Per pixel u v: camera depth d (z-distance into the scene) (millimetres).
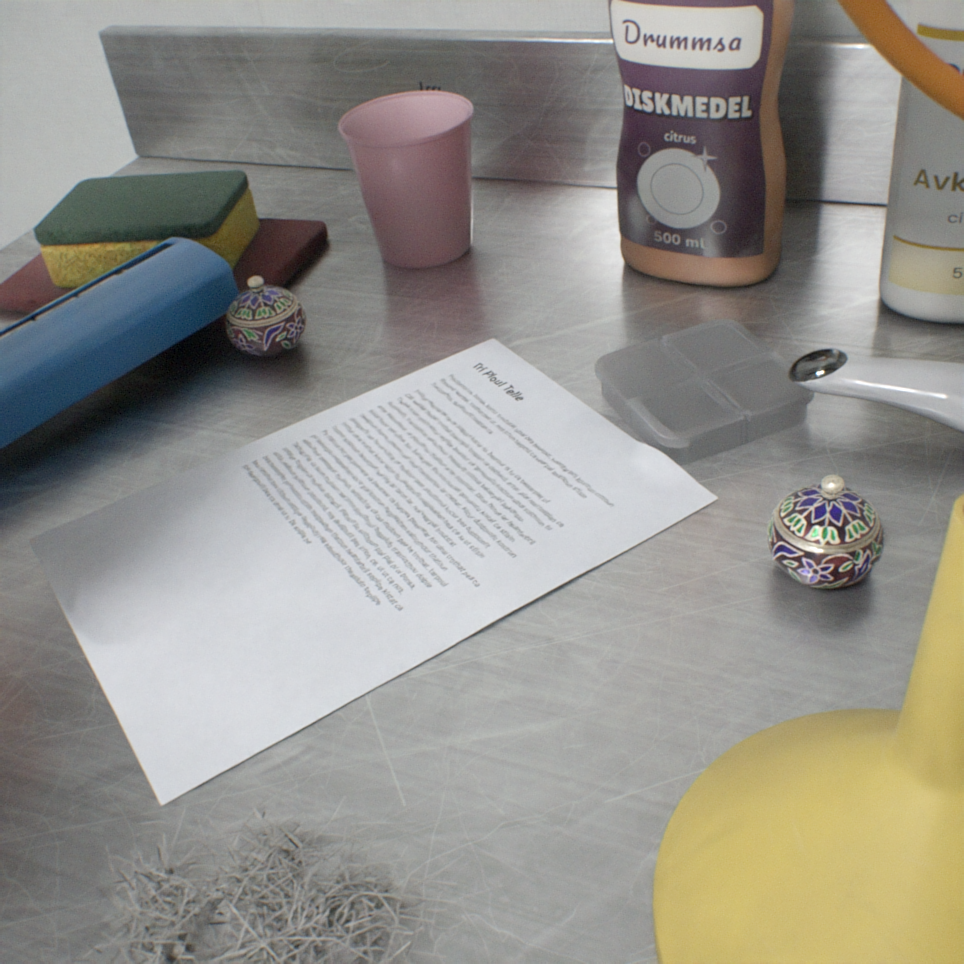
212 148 706
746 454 422
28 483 457
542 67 590
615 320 507
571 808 309
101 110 743
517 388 472
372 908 290
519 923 284
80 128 759
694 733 324
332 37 627
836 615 354
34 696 364
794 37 541
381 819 312
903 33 185
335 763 329
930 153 434
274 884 291
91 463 464
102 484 451
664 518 397
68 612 393
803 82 544
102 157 767
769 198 491
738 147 476
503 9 596
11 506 446
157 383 508
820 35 539
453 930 284
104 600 395
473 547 395
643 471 419
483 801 313
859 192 566
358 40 622
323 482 435
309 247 587
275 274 560
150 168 715
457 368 489
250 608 384
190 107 693
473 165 642
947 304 467
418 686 349
